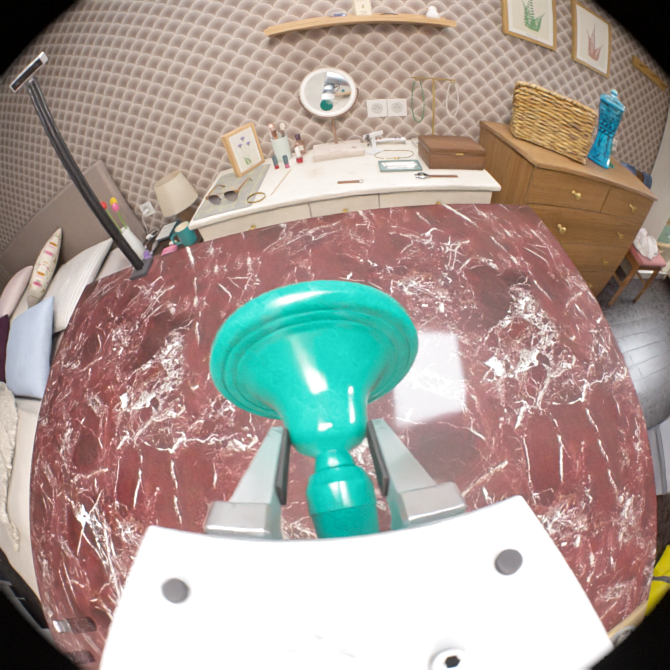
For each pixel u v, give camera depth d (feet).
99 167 2.804
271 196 2.773
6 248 3.175
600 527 0.590
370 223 1.753
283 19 1.727
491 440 0.958
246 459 1.063
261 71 2.372
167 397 1.270
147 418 1.216
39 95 0.429
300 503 0.944
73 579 0.619
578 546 0.588
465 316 1.281
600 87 1.569
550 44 1.360
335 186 2.689
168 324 1.543
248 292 1.567
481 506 0.826
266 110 2.894
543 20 1.026
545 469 0.833
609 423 0.834
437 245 1.566
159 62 1.849
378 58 2.284
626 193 2.005
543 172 2.177
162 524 0.909
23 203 2.688
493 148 2.878
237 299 1.552
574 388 0.978
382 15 1.540
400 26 1.826
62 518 0.865
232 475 1.029
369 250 1.610
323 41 2.068
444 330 1.258
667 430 1.907
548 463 0.843
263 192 2.863
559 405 0.959
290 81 2.555
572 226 2.750
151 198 3.775
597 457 0.776
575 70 1.566
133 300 1.749
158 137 2.881
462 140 2.600
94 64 1.358
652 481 0.565
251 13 1.571
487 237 1.562
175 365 1.370
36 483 0.984
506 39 1.625
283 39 1.996
